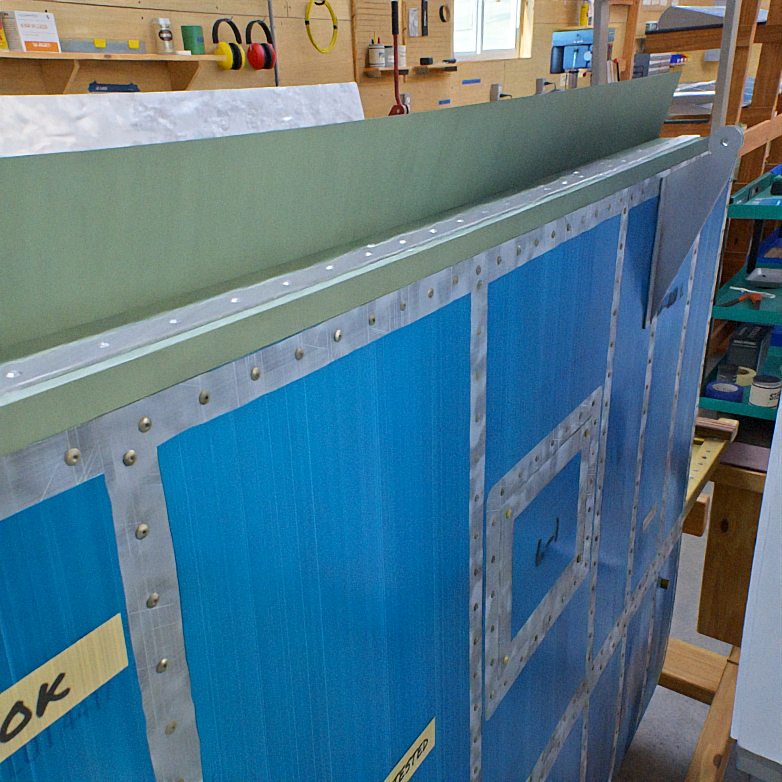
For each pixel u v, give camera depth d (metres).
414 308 0.447
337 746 0.468
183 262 0.422
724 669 1.567
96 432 0.281
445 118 0.591
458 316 0.493
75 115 0.899
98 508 0.288
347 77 4.267
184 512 0.324
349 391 0.407
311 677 0.430
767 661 0.643
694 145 0.875
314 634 0.424
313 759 0.448
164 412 0.305
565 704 0.870
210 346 0.320
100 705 0.309
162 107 0.992
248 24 3.571
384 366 0.431
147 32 3.205
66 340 0.361
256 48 3.578
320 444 0.395
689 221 0.809
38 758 0.291
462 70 5.237
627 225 0.739
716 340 3.560
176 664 0.339
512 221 0.535
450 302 0.481
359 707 0.482
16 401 0.255
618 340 0.789
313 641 0.425
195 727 0.358
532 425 0.638
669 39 2.991
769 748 0.670
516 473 0.629
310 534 0.403
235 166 0.426
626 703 1.141
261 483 0.362
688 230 0.812
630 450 0.912
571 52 5.932
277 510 0.376
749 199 2.891
